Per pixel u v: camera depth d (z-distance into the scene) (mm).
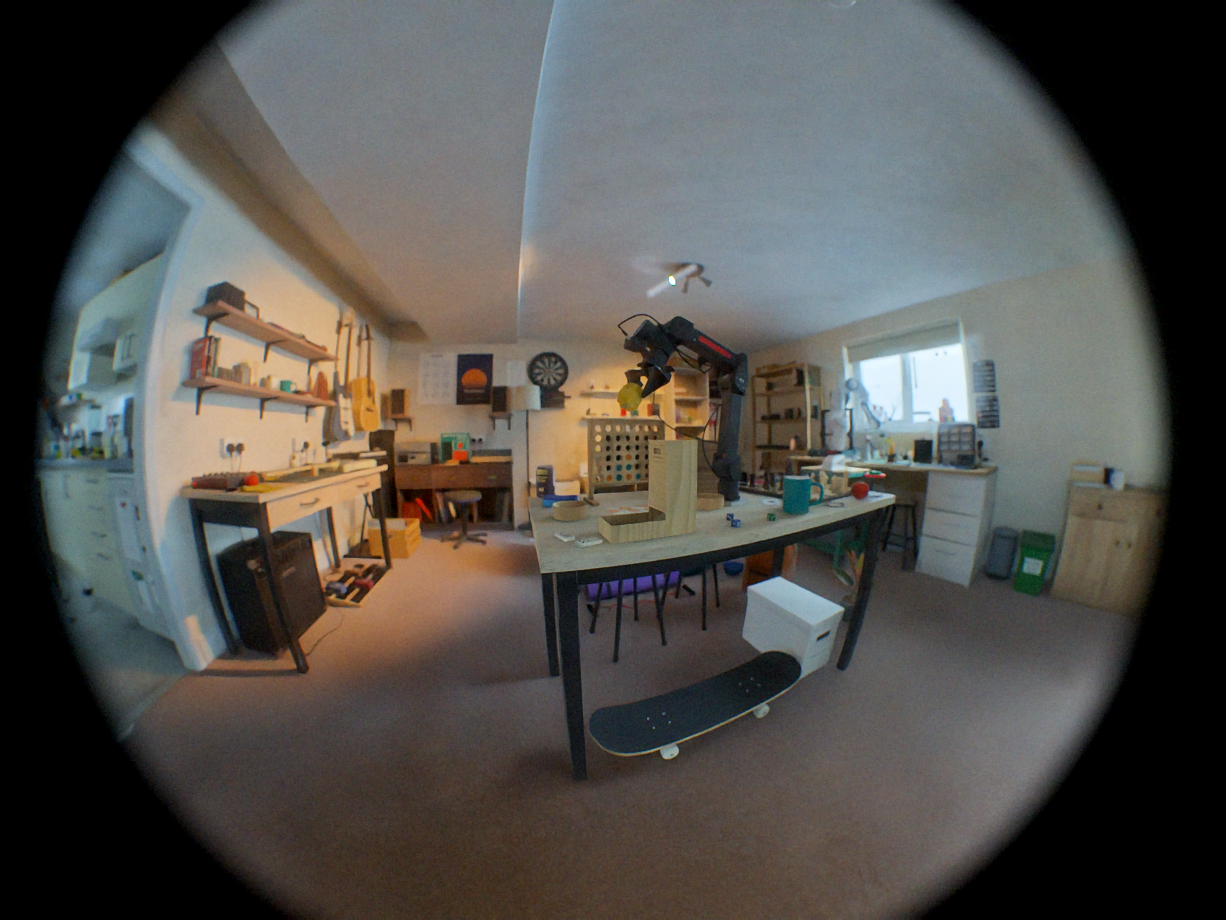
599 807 496
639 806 495
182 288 465
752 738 682
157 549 399
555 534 648
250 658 663
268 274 1021
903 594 1275
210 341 645
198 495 590
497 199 1118
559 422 3658
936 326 1626
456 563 2196
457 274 1767
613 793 543
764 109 634
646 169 1053
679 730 697
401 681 899
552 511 877
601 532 662
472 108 608
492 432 3459
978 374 1315
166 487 493
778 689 794
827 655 947
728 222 1387
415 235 1269
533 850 351
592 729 695
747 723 752
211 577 626
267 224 874
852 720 621
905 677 700
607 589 1717
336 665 865
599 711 776
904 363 1881
